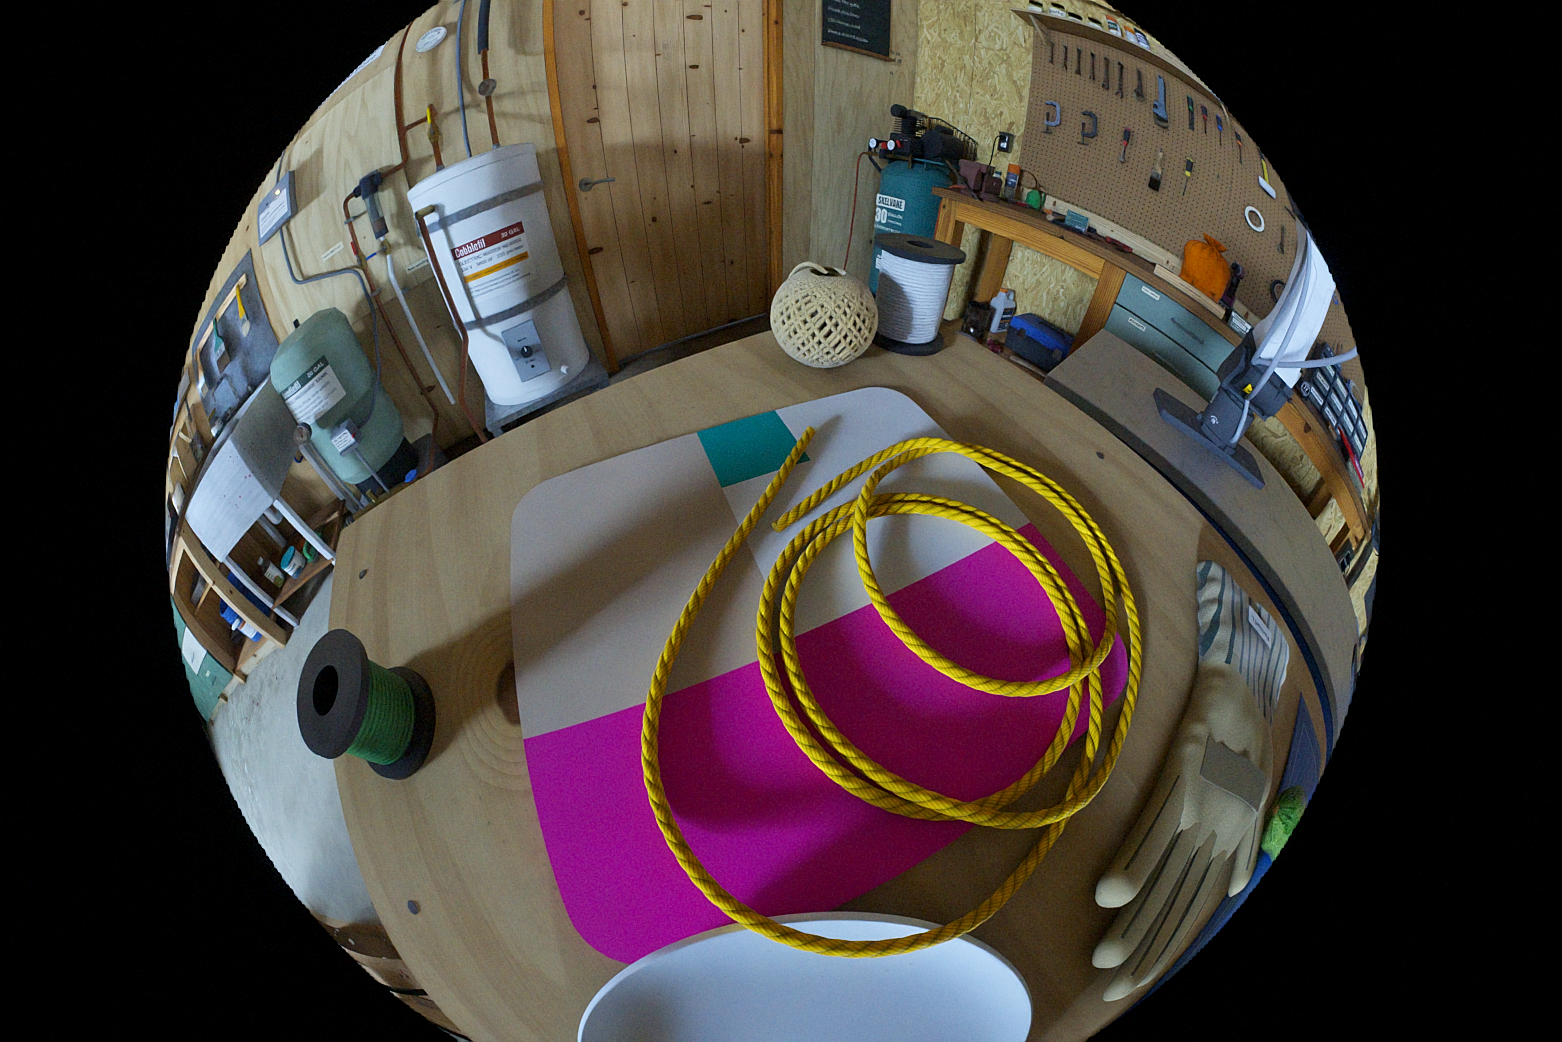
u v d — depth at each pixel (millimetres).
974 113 1313
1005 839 108
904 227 1692
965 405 275
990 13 715
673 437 250
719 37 962
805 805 121
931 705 143
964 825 112
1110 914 71
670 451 237
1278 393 174
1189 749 99
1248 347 193
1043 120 1046
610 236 1488
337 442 797
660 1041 53
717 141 1394
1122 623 161
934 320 304
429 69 403
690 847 111
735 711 144
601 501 212
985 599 172
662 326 1980
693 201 1574
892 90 1424
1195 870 56
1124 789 109
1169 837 75
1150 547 190
